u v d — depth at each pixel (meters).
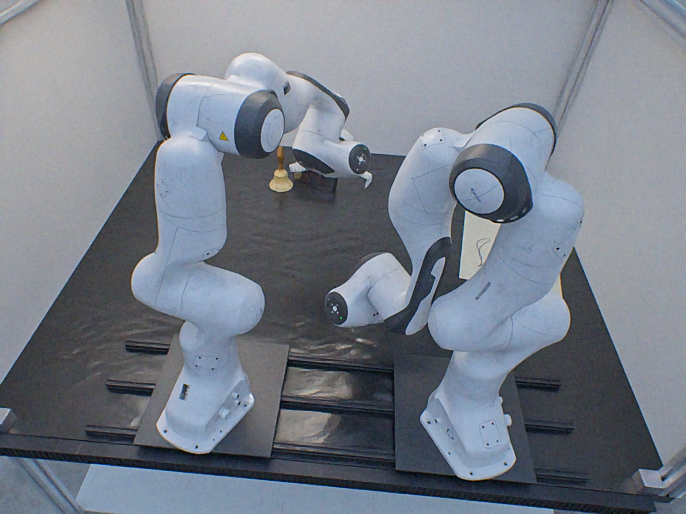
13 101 1.137
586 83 1.645
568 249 0.732
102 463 1.095
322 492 1.603
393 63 1.730
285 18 1.656
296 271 1.488
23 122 1.177
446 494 1.076
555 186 0.704
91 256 1.494
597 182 1.512
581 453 1.119
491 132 0.680
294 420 1.144
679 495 1.052
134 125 1.758
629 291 1.294
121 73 1.632
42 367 1.214
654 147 1.242
